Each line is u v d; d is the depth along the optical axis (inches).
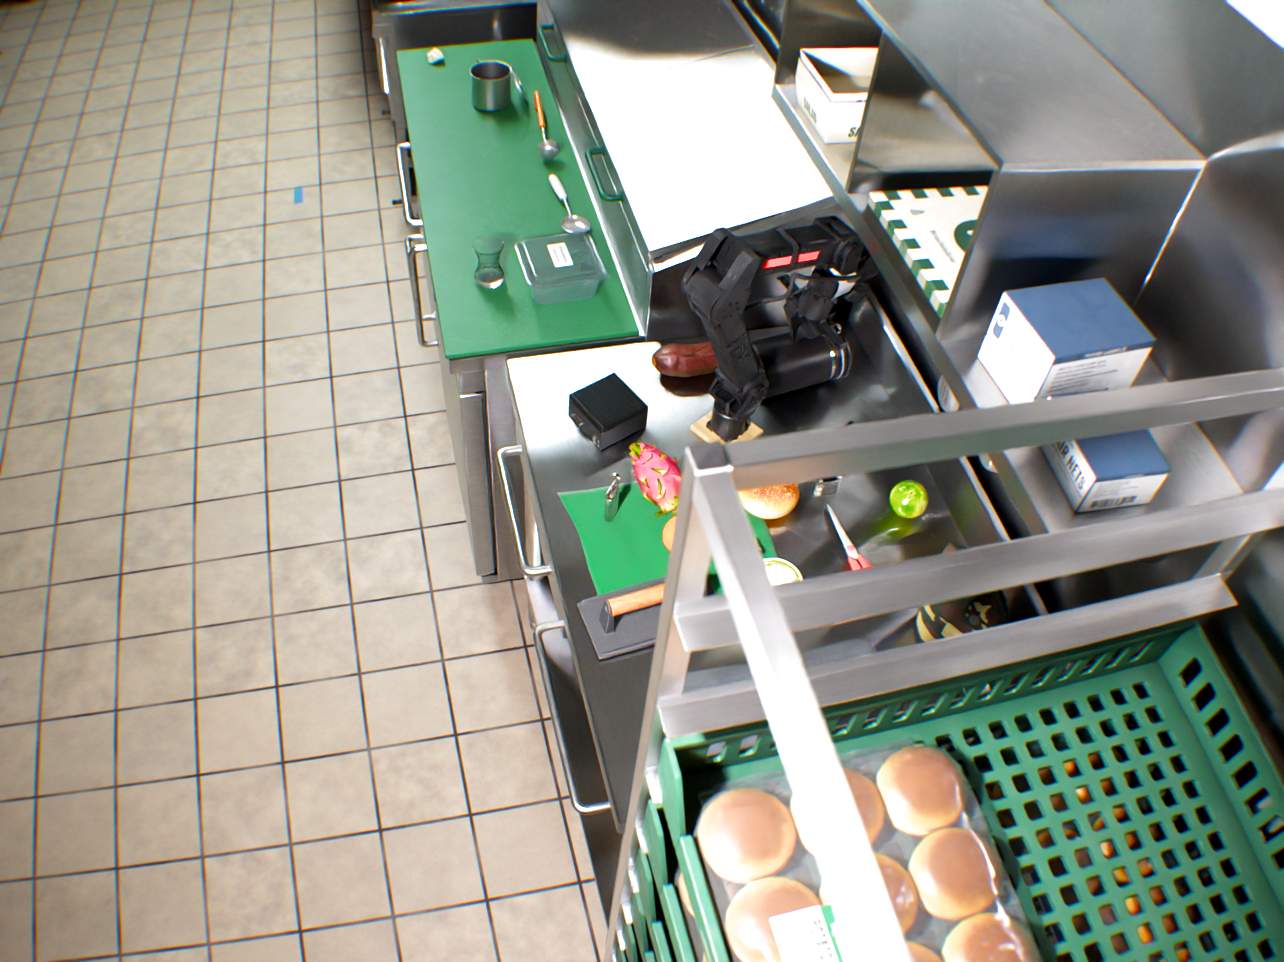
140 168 147.09
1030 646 41.69
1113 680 48.07
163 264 133.48
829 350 73.37
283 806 89.88
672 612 33.58
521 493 90.52
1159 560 50.81
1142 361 44.92
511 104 97.64
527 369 75.48
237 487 111.40
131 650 97.96
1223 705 44.29
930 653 41.19
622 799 56.13
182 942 81.14
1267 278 40.65
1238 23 38.79
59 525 106.31
